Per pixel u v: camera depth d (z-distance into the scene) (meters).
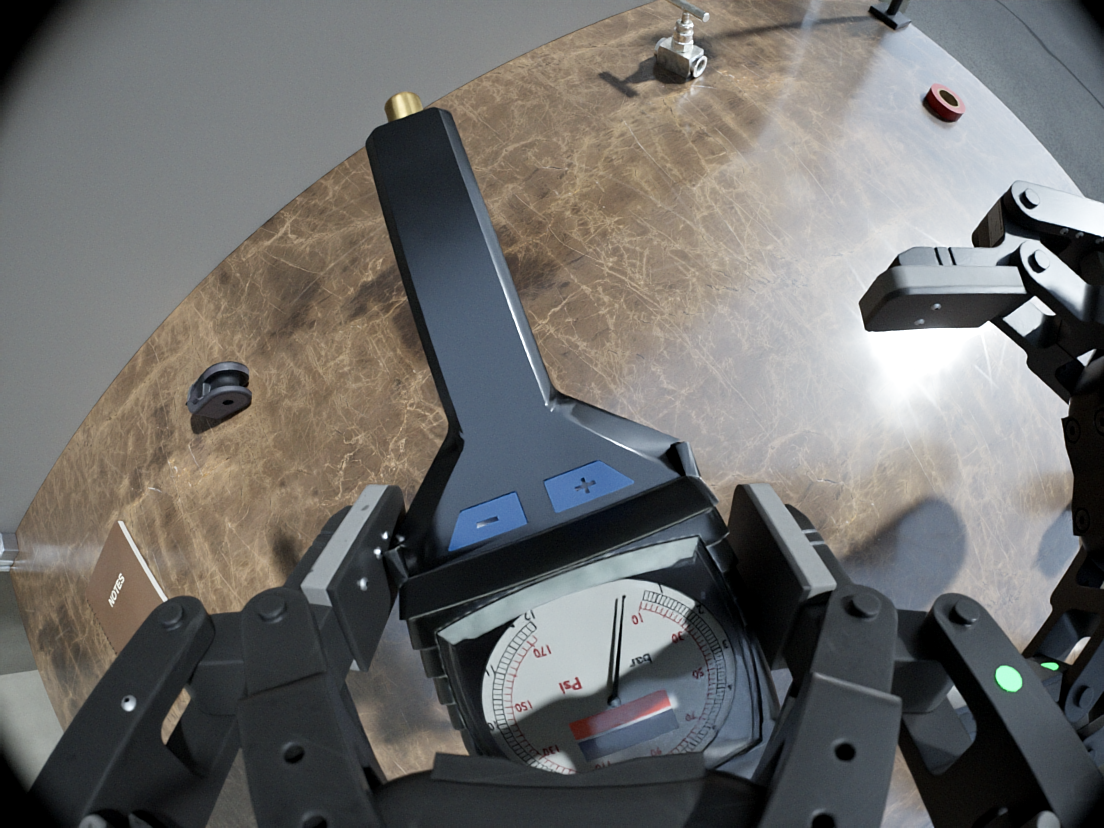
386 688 0.365
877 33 0.496
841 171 0.439
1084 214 0.066
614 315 0.420
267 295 0.459
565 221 0.445
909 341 0.394
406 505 0.399
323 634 0.065
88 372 0.418
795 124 0.456
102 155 0.261
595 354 0.414
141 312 0.433
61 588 0.408
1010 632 0.320
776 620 0.076
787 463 0.381
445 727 0.354
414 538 0.091
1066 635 0.066
